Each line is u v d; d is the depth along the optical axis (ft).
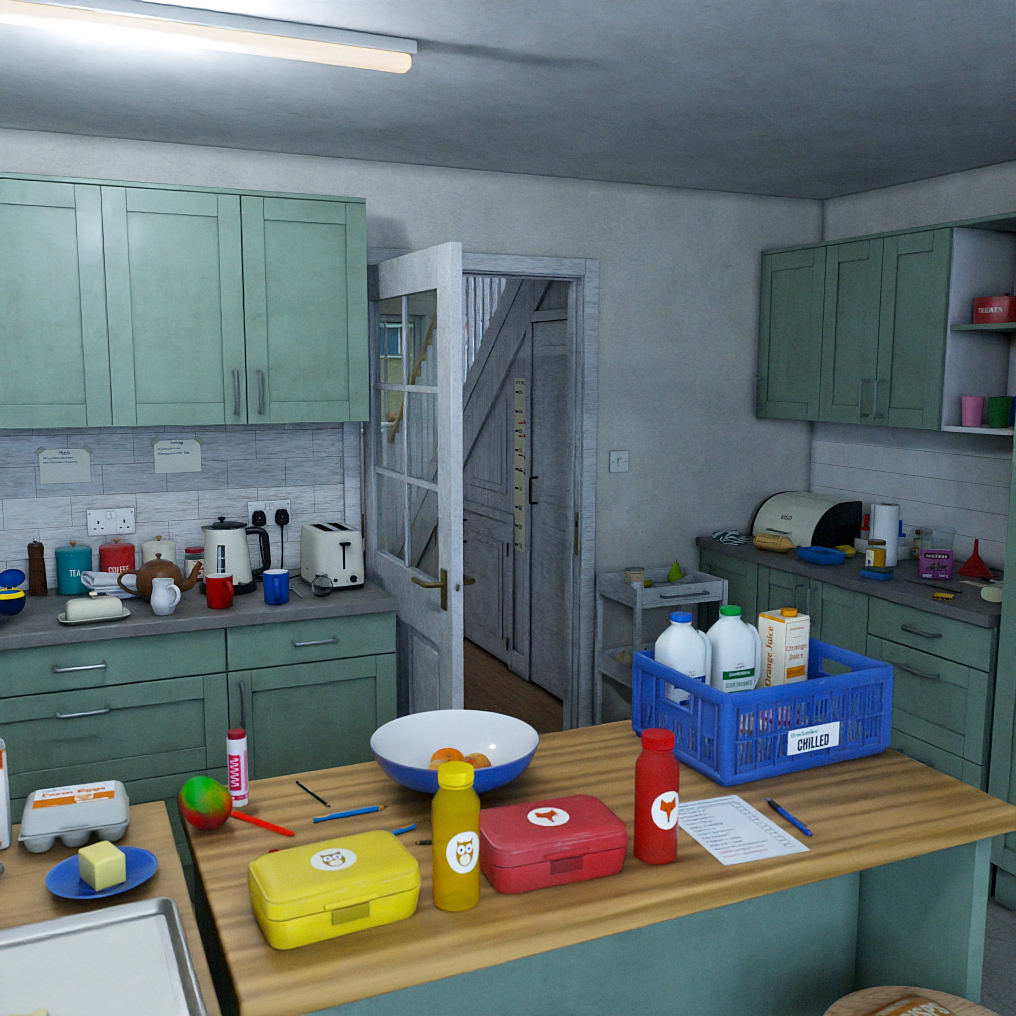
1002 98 8.923
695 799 5.664
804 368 13.493
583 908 4.524
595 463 13.435
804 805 5.592
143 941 4.284
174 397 10.215
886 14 6.802
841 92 8.746
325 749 10.453
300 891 4.195
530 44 7.466
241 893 4.642
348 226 10.690
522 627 17.606
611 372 13.412
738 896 4.797
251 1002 3.866
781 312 13.854
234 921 4.408
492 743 6.057
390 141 10.732
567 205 12.844
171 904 4.503
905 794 5.740
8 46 7.557
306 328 10.669
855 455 14.123
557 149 11.101
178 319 10.136
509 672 17.949
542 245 12.773
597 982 5.740
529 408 16.752
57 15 6.420
